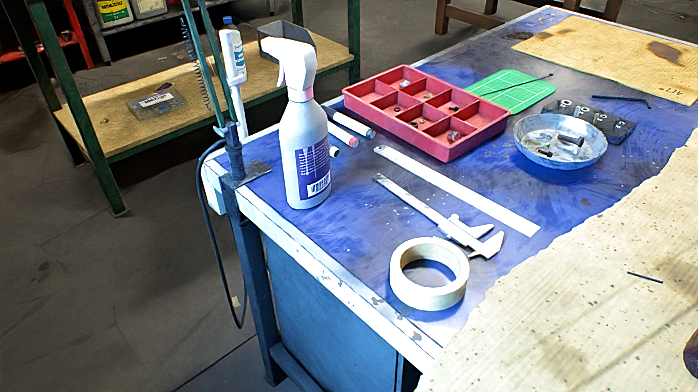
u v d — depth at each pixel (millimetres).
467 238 695
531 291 612
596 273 632
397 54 2919
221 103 1968
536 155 797
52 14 2990
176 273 1622
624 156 849
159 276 1613
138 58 2939
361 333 847
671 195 749
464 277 607
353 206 760
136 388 1311
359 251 686
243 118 899
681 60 1127
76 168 2087
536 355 543
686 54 1152
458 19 2990
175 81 2125
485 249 678
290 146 681
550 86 1043
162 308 1513
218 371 1346
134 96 2026
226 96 736
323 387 1137
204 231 1774
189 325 1463
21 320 1488
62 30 2841
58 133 2305
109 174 1755
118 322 1476
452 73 1106
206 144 2211
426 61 1156
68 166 2099
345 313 861
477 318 582
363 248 691
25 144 2237
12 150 2201
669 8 3431
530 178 806
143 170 2067
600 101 997
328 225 728
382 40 3085
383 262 670
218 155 873
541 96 1011
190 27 672
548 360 538
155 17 2927
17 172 2072
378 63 2829
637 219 709
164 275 1616
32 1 1367
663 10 3403
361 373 926
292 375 1156
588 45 1201
